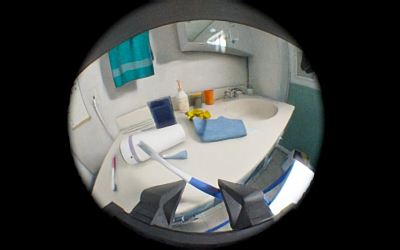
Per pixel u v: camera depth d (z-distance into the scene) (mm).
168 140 229
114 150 267
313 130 386
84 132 295
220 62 578
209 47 418
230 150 219
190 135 310
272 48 373
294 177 150
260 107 591
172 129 245
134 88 415
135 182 152
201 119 369
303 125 519
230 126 282
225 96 598
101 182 122
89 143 337
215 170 175
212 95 545
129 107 442
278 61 391
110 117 395
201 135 293
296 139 630
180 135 249
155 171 186
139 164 207
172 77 492
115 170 176
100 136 385
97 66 228
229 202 65
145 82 432
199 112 414
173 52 422
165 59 424
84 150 312
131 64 292
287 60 448
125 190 126
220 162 192
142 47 280
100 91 303
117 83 294
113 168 171
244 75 735
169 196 58
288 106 393
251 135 252
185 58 470
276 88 518
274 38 300
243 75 730
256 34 410
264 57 487
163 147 223
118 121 417
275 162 774
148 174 177
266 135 233
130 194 120
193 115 405
